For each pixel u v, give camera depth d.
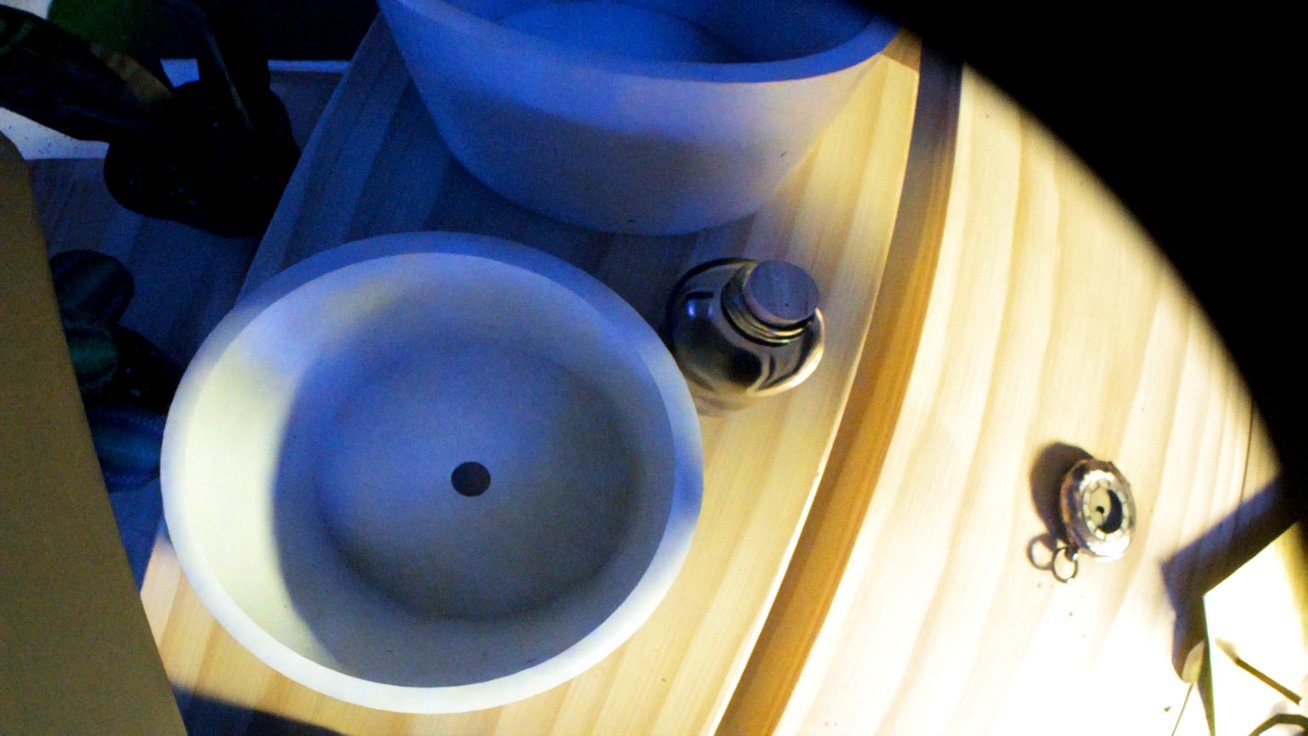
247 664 0.285
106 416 0.326
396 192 0.226
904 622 0.293
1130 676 0.273
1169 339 0.214
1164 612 0.259
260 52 0.255
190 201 0.346
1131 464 0.244
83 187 0.526
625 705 0.266
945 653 0.293
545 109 0.134
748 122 0.122
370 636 0.211
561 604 0.239
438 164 0.220
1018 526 0.269
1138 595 0.262
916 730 0.305
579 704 0.269
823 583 0.312
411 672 0.185
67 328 0.273
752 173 0.157
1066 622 0.275
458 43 0.115
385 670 0.183
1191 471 0.234
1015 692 0.290
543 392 0.234
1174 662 0.264
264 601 0.185
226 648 0.285
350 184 0.227
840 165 0.192
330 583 0.233
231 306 0.433
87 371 0.279
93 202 0.530
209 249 0.423
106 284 0.293
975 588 0.282
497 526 0.250
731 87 0.105
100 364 0.279
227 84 0.253
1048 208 0.212
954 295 0.244
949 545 0.280
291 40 0.827
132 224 0.424
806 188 0.199
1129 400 0.234
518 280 0.152
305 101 0.381
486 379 0.236
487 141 0.170
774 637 0.357
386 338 0.212
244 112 0.280
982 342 0.248
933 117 0.237
